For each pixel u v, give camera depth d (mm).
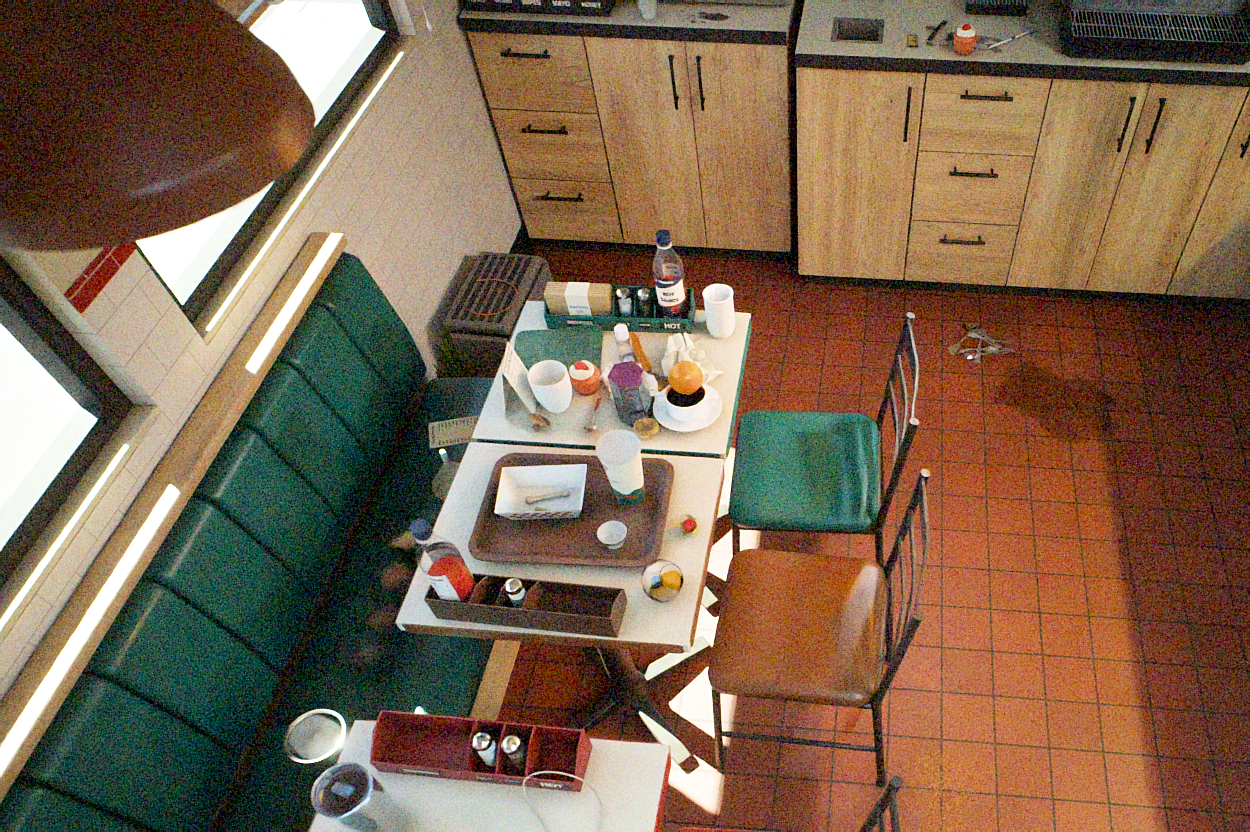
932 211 3072
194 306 1863
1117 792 2299
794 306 3396
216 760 1749
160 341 1720
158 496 1681
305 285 2035
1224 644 2551
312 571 2017
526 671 2500
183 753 1665
